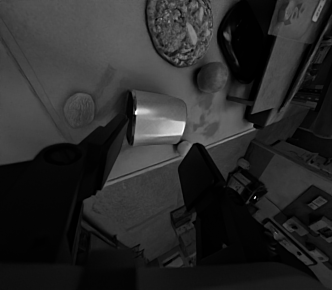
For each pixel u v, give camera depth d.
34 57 0.089
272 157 1.911
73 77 0.108
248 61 0.176
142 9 0.104
